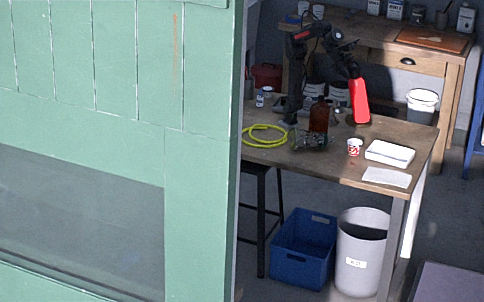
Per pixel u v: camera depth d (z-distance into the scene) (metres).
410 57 4.748
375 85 5.464
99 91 1.453
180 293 1.595
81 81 1.461
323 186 4.833
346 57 3.400
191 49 1.331
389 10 5.081
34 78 1.507
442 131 4.857
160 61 1.367
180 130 1.415
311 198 4.705
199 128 1.395
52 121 1.536
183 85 1.372
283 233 4.073
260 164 3.839
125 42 1.381
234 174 1.443
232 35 1.286
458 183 4.917
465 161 4.905
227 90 1.336
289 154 3.525
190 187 1.462
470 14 4.878
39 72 1.495
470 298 2.254
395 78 5.378
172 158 1.450
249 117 3.843
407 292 3.929
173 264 1.567
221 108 1.357
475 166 5.121
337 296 3.889
